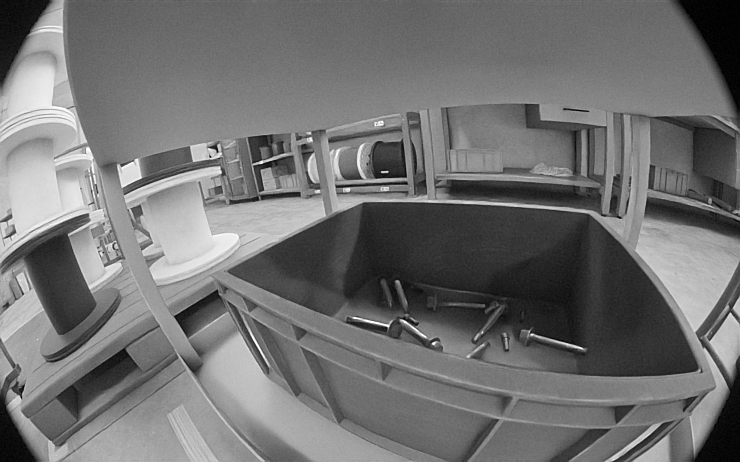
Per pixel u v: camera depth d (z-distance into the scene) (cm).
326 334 11.4
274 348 20.0
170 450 20.3
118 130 9.9
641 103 10.3
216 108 16.2
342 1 6.3
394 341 10.4
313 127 42.7
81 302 30.4
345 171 215.9
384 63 14.5
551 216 25.2
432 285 40.4
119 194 17.3
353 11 7.2
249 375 26.8
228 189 354.8
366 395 14.5
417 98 27.7
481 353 23.8
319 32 8.7
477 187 191.1
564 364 18.8
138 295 48.0
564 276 26.5
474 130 174.2
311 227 31.0
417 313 34.5
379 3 6.6
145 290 21.1
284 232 136.8
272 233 138.9
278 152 275.0
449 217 34.0
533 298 30.5
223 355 30.4
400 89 22.6
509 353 23.4
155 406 28.5
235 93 14.4
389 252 42.8
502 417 7.2
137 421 23.1
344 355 12.6
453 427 11.0
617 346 10.7
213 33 6.0
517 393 6.3
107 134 9.2
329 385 17.3
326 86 18.5
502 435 9.0
